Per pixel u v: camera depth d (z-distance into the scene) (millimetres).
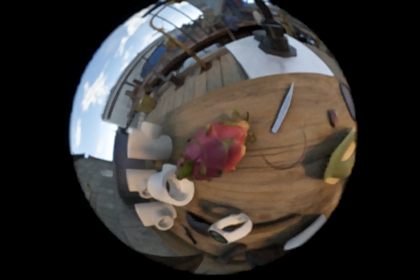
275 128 128
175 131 271
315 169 72
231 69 1296
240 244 81
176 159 245
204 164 93
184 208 198
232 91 190
